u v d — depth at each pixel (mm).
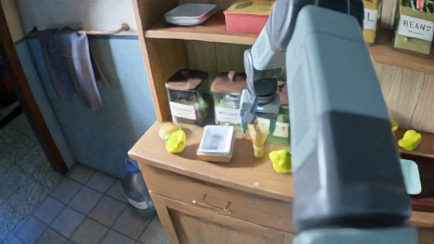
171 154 929
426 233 659
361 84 243
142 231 1608
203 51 1083
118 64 1322
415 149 811
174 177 949
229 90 893
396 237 159
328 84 236
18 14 1425
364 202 173
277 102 735
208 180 859
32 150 2262
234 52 1034
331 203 181
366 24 639
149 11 867
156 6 893
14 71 1494
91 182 1938
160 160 911
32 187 1914
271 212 858
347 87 238
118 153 1768
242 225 961
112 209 1745
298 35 298
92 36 1286
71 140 1958
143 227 1630
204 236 1134
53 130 1868
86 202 1796
